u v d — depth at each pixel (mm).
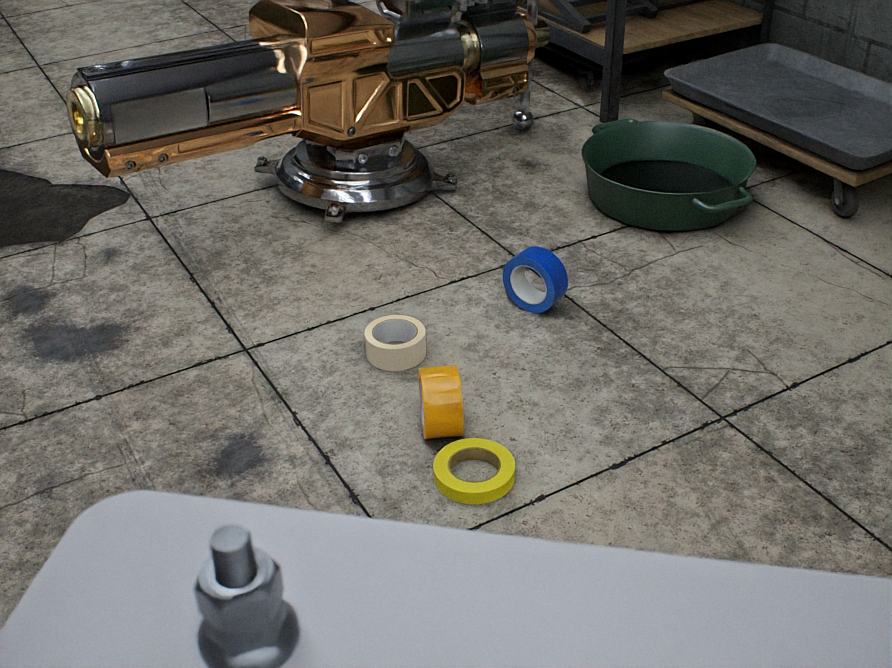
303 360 1840
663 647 277
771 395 1732
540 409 1713
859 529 1469
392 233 2220
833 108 2417
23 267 2133
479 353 1848
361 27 2088
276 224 2265
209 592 261
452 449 1597
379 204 2252
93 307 1999
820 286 2014
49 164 2553
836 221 2233
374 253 2151
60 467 1612
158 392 1770
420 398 1678
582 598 292
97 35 3392
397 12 2249
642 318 1931
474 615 287
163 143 1960
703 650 276
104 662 275
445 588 296
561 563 303
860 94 2489
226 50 2031
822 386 1749
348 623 286
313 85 2107
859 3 2537
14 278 2096
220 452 1637
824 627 281
